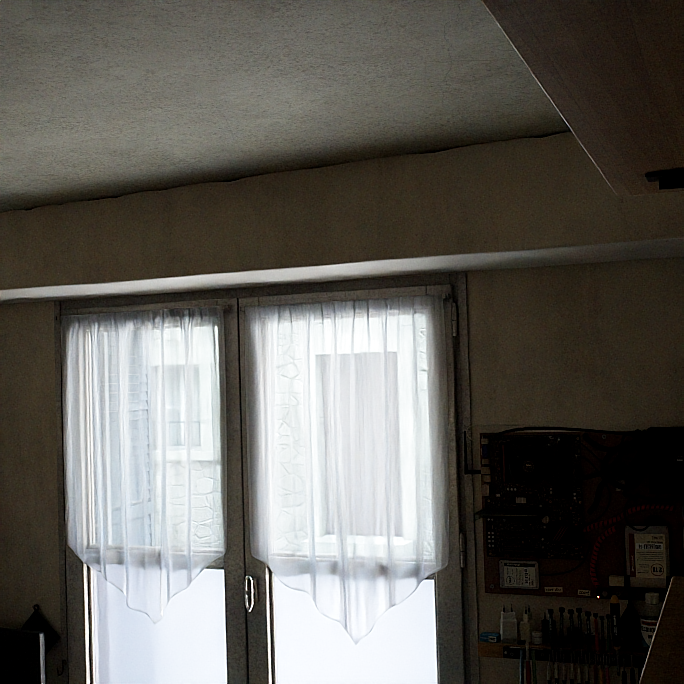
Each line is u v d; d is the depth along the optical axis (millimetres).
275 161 2277
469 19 1412
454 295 2567
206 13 1353
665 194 2056
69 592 2962
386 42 1500
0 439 3100
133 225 2535
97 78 1622
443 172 2234
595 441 2344
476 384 2541
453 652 2522
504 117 1996
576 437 2423
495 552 2490
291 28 1422
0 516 3094
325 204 2339
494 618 2510
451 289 2553
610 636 2401
